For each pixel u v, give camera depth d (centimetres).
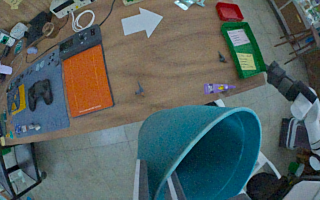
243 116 14.2
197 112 12.6
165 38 36.5
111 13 36.3
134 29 36.2
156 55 36.2
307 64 114.8
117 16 36.3
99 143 107.1
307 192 9.2
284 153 113.4
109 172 106.2
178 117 13.4
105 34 36.0
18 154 82.1
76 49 32.7
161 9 36.9
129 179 106.6
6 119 32.1
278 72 34.4
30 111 33.4
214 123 9.0
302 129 78.3
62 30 35.5
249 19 118.4
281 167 112.5
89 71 34.3
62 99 34.3
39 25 34.7
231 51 36.2
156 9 36.9
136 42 36.2
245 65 36.8
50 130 33.6
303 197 9.3
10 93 30.5
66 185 102.7
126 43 36.0
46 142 104.2
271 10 122.1
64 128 34.0
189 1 36.3
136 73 35.8
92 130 34.6
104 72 34.5
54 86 34.4
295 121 91.3
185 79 36.2
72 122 34.5
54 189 101.0
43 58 34.5
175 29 36.7
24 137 33.0
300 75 119.4
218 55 36.9
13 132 32.6
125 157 107.6
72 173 104.1
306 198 8.2
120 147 107.8
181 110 15.1
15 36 30.6
